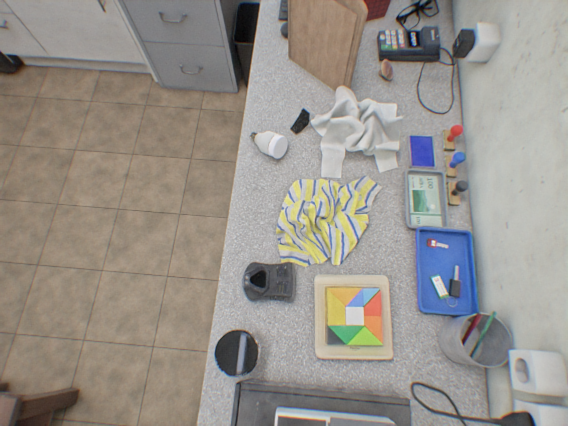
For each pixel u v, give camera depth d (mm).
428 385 778
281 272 819
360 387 783
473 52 877
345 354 791
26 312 1721
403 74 1068
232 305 842
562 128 620
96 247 1829
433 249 884
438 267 868
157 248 1827
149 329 1694
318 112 1023
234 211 922
